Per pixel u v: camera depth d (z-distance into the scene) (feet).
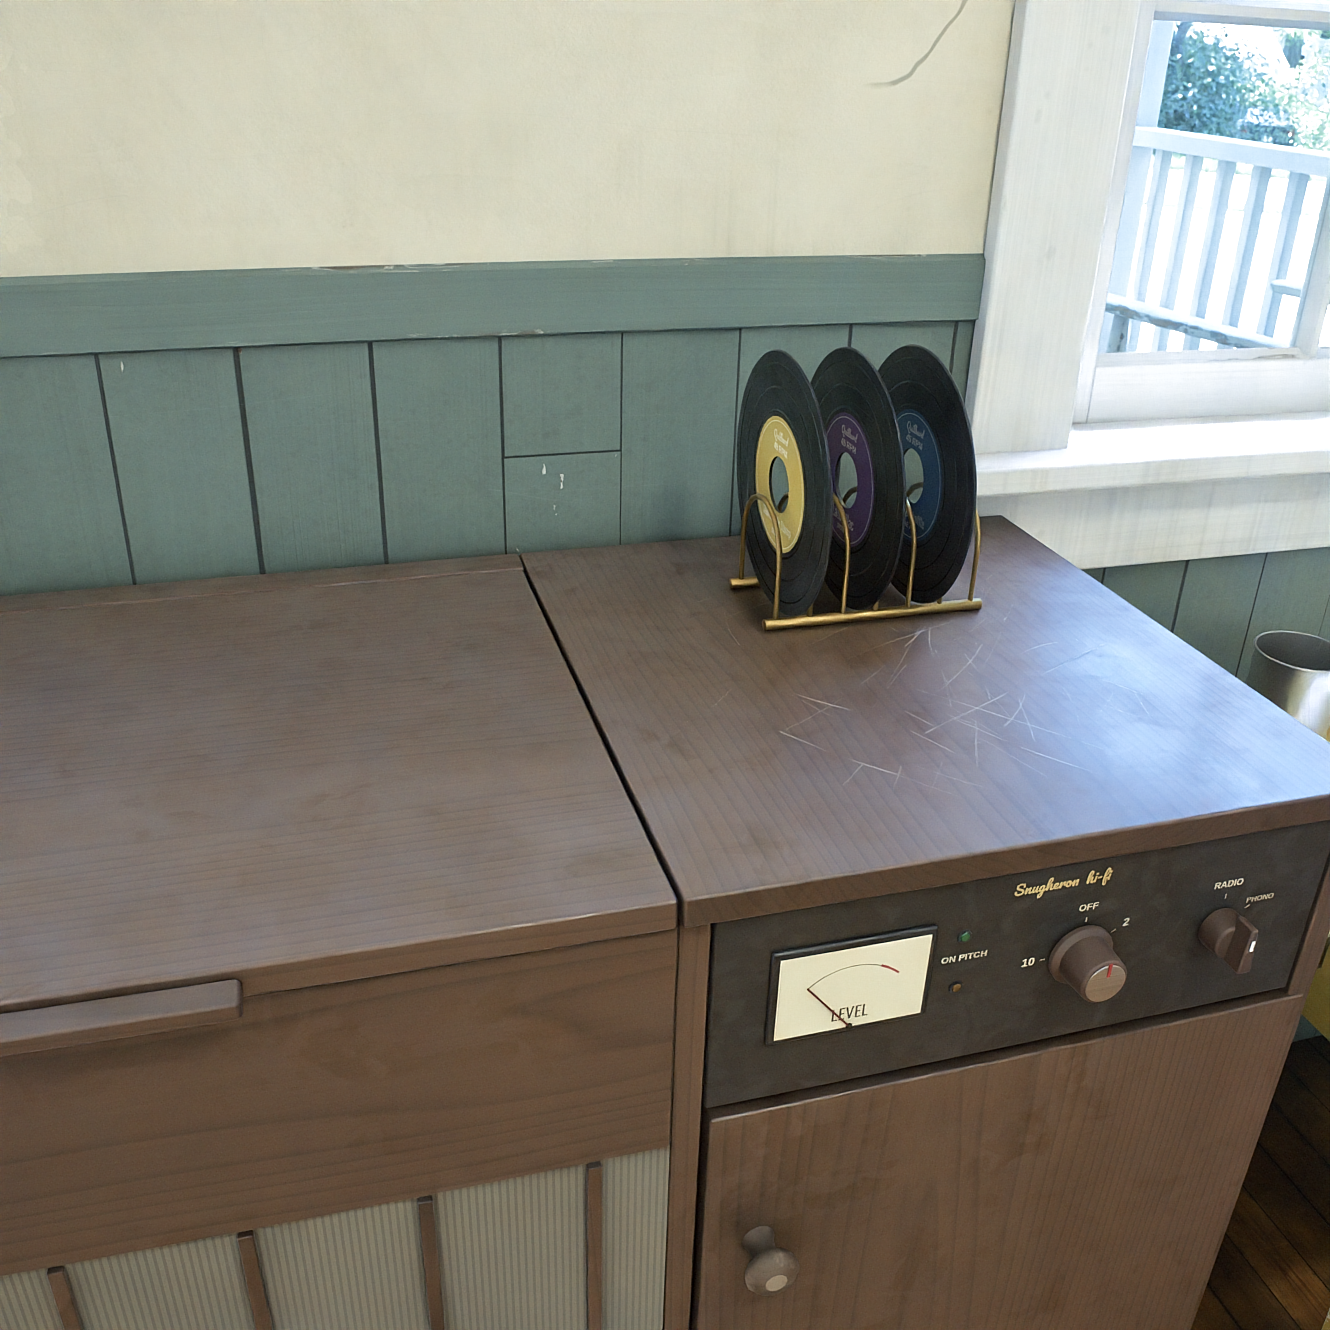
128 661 2.549
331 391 2.890
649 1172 2.189
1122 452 3.418
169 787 2.140
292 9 2.529
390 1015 1.867
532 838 2.039
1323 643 3.637
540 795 2.153
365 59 2.608
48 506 2.826
